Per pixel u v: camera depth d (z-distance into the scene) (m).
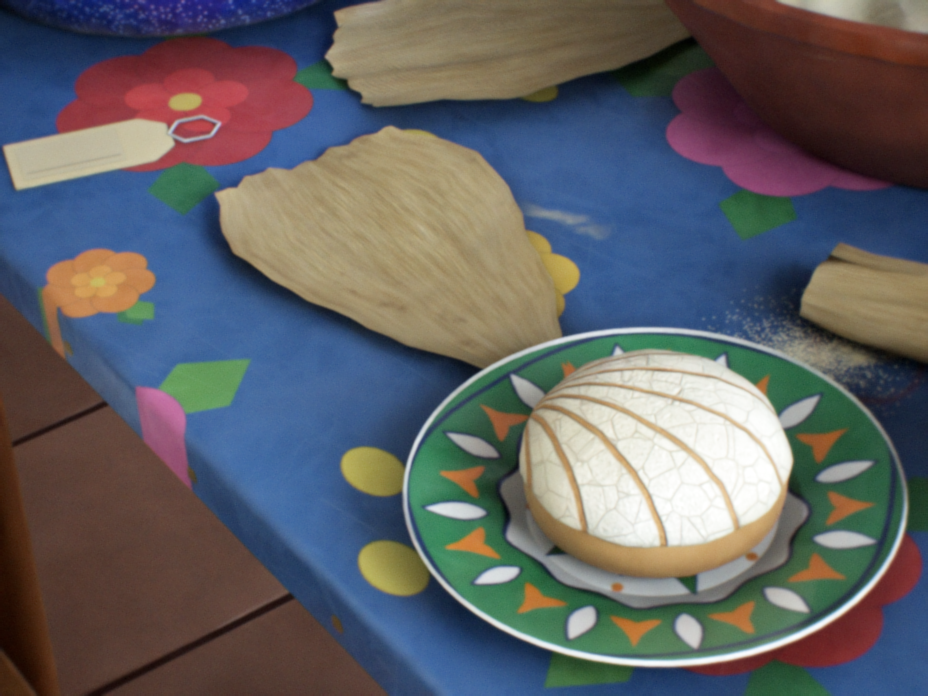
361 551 0.821
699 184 1.005
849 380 0.887
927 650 0.766
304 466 0.861
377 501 0.842
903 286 0.894
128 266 0.975
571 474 0.774
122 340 0.932
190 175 1.032
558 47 1.107
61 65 1.120
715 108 1.057
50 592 1.893
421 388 0.896
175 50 1.127
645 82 1.079
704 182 1.006
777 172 1.010
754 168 1.014
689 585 0.789
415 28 1.123
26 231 1.001
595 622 0.766
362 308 0.934
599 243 0.972
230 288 0.958
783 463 0.789
